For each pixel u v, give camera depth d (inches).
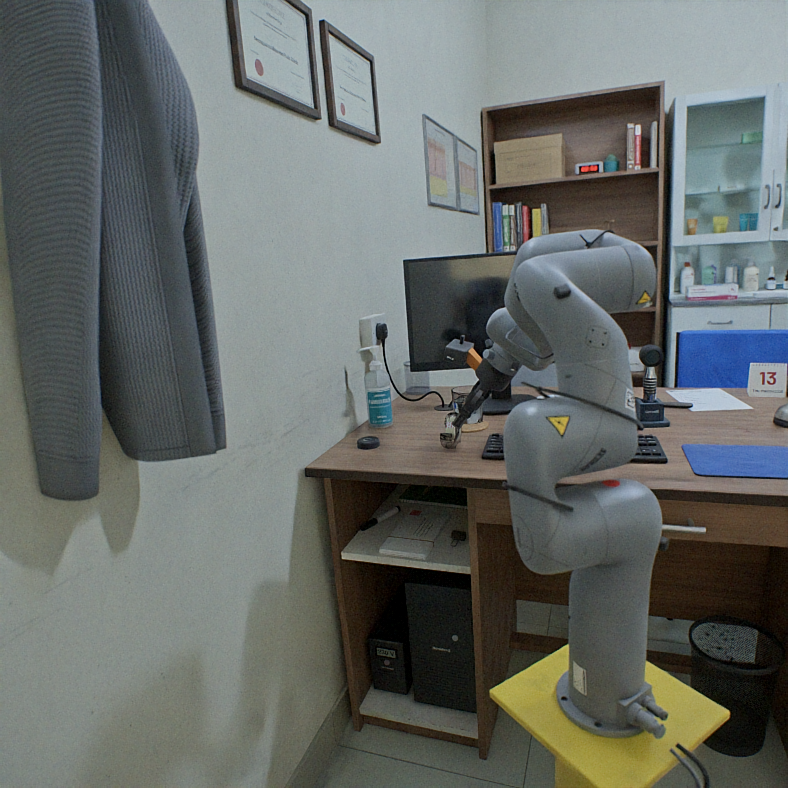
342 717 56.69
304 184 49.18
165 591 33.86
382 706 56.50
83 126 21.81
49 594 26.54
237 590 40.69
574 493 25.53
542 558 24.52
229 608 39.81
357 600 55.90
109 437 29.89
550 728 27.81
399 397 69.93
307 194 49.71
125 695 30.90
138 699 31.79
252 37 41.03
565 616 72.21
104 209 23.68
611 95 111.49
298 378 48.67
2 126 22.22
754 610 59.51
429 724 54.03
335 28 52.94
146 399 25.73
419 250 80.11
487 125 119.08
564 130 123.32
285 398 46.70
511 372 45.59
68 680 27.48
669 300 113.49
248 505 41.92
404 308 74.34
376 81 64.35
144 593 32.27
